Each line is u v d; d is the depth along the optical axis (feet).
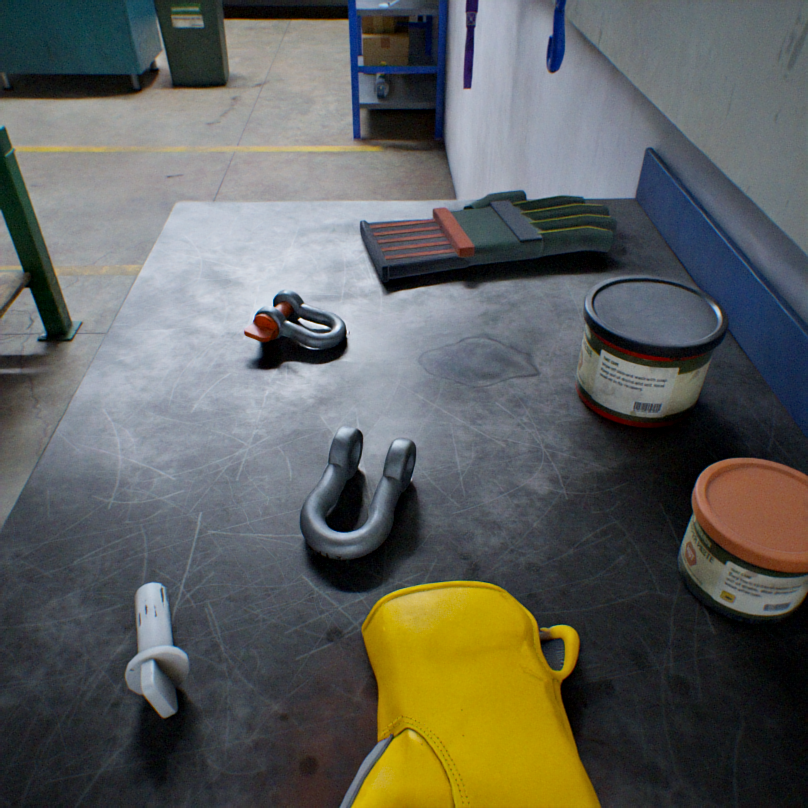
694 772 1.113
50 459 1.654
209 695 1.206
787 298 1.860
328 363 1.956
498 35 6.227
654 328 1.652
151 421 1.761
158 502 1.550
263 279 2.320
